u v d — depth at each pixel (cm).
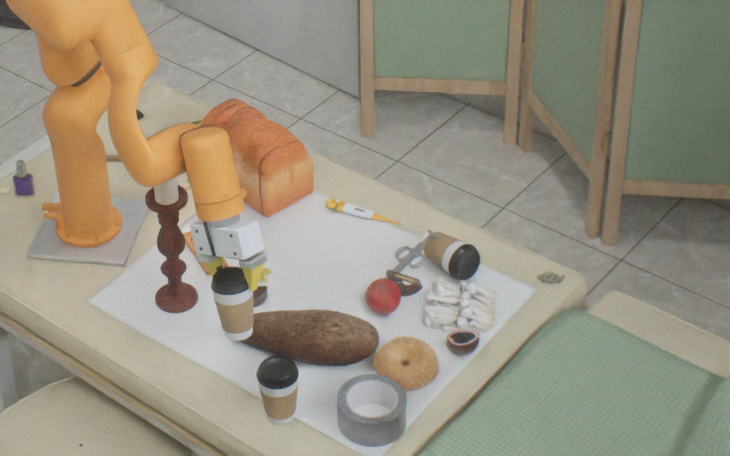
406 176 404.7
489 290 262.5
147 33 474.9
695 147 356.2
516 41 394.5
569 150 379.9
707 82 346.0
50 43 240.5
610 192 366.8
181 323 262.7
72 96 266.3
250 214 286.2
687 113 351.5
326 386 247.7
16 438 268.1
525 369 244.8
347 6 421.7
